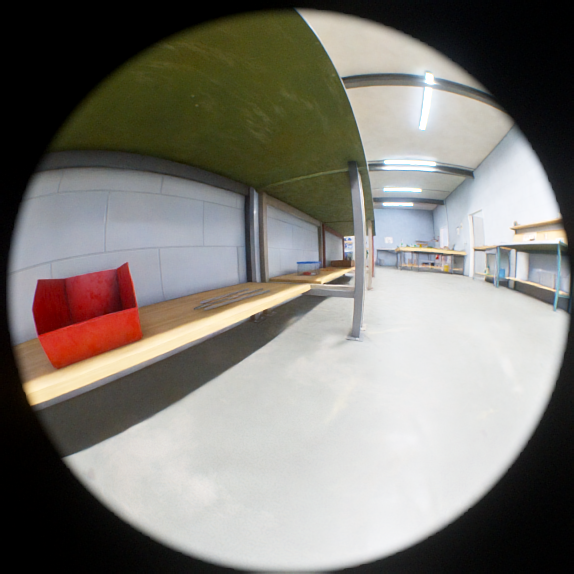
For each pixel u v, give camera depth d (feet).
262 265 3.576
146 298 1.635
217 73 0.440
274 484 0.555
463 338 1.773
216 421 1.033
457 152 5.673
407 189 15.440
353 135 1.339
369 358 1.873
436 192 14.044
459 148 5.121
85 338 0.424
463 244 12.100
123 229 1.262
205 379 1.558
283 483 0.563
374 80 2.760
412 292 5.366
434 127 4.615
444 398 0.927
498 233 5.641
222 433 0.925
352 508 0.335
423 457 0.505
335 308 4.040
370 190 2.978
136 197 1.307
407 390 1.205
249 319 3.432
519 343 0.897
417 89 2.406
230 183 2.494
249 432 0.967
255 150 1.714
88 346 0.442
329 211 4.936
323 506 0.385
